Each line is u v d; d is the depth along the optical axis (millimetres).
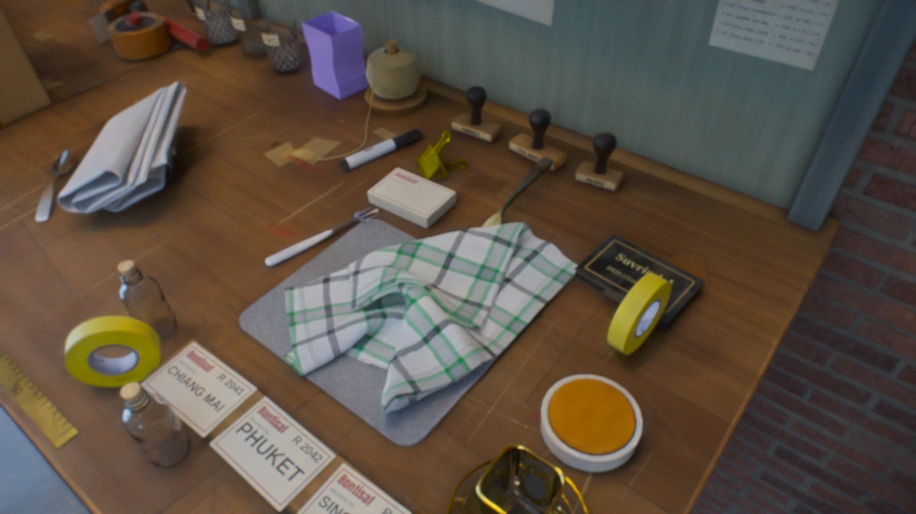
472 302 698
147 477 573
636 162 896
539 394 624
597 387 592
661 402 611
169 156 904
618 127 903
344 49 1004
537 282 726
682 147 856
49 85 1124
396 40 1090
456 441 590
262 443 569
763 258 749
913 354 858
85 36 1271
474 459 576
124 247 802
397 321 673
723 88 773
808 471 1112
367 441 593
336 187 876
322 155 934
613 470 563
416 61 989
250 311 710
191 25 1290
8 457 1593
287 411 620
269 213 842
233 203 860
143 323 622
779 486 1182
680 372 636
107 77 1138
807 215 773
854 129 682
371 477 567
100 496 561
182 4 1372
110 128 913
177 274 764
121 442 600
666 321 664
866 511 1079
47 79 1141
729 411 602
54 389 648
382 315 663
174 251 794
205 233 817
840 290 873
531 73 947
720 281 724
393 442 591
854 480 1055
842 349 926
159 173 839
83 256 793
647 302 601
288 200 860
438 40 1028
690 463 565
